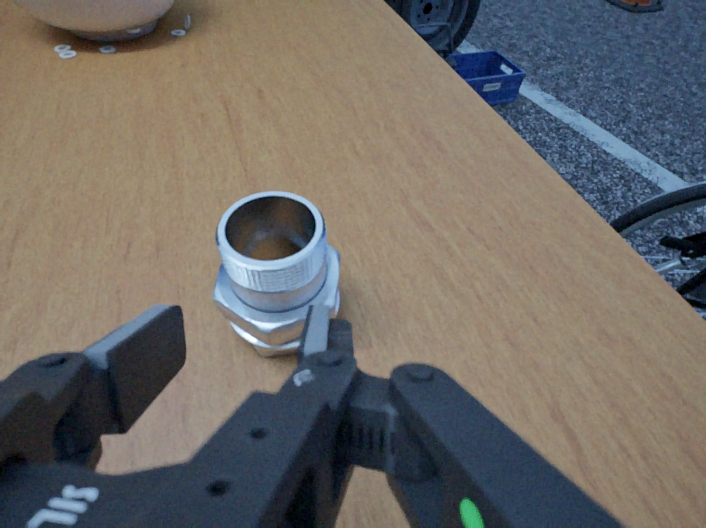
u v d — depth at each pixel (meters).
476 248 0.256
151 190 0.275
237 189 0.280
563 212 0.283
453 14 2.047
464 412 0.061
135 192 0.273
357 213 0.271
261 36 0.453
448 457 0.052
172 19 0.471
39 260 0.231
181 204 0.268
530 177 0.307
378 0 0.552
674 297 0.238
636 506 0.165
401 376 0.072
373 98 0.374
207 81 0.379
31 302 0.213
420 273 0.240
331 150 0.317
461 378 0.198
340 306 0.221
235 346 0.202
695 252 0.850
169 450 0.169
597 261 0.254
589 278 0.244
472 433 0.056
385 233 0.260
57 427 0.074
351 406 0.071
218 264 0.236
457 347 0.209
